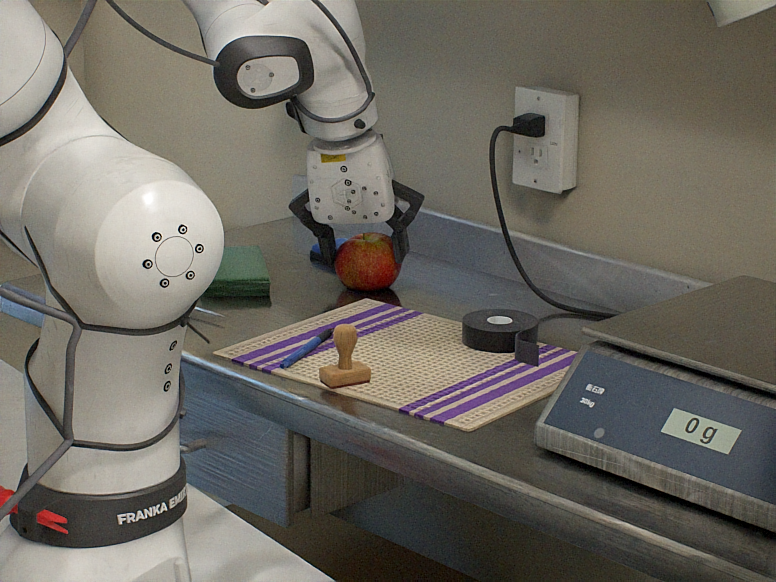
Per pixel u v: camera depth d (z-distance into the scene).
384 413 1.894
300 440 2.008
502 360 2.045
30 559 1.320
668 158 2.160
